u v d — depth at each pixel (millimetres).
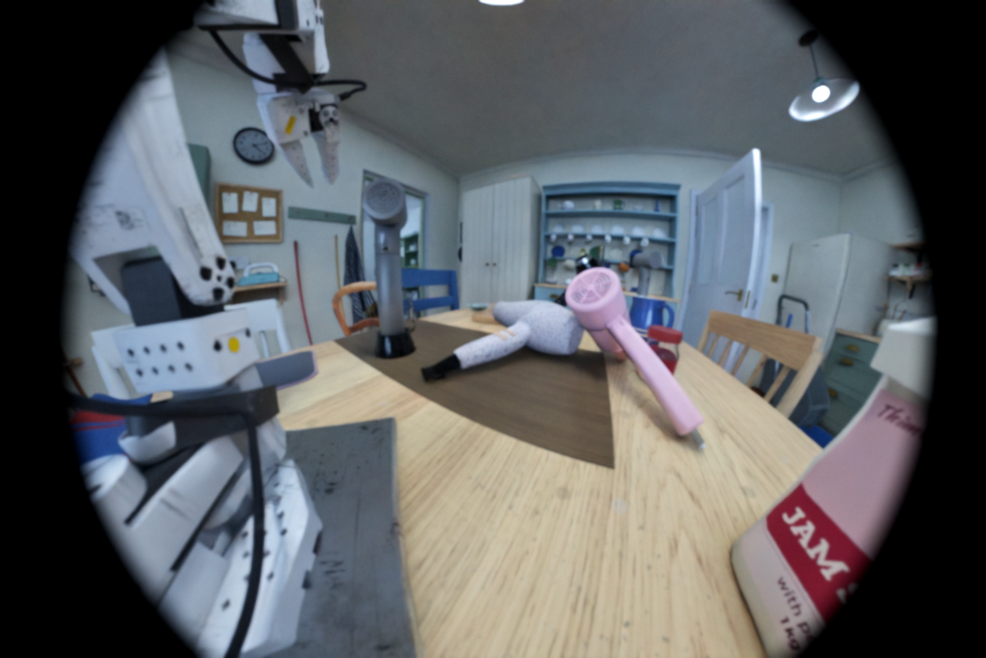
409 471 109
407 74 720
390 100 922
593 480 104
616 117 1033
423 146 1634
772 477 57
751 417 121
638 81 638
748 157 504
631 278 1777
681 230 1393
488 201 1908
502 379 246
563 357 322
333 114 93
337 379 211
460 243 2746
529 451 134
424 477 107
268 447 56
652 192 1305
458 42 539
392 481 89
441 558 60
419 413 172
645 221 1549
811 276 584
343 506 66
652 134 1085
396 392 202
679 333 199
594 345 389
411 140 1497
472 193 1972
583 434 149
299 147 95
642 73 569
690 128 836
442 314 679
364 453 104
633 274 1756
